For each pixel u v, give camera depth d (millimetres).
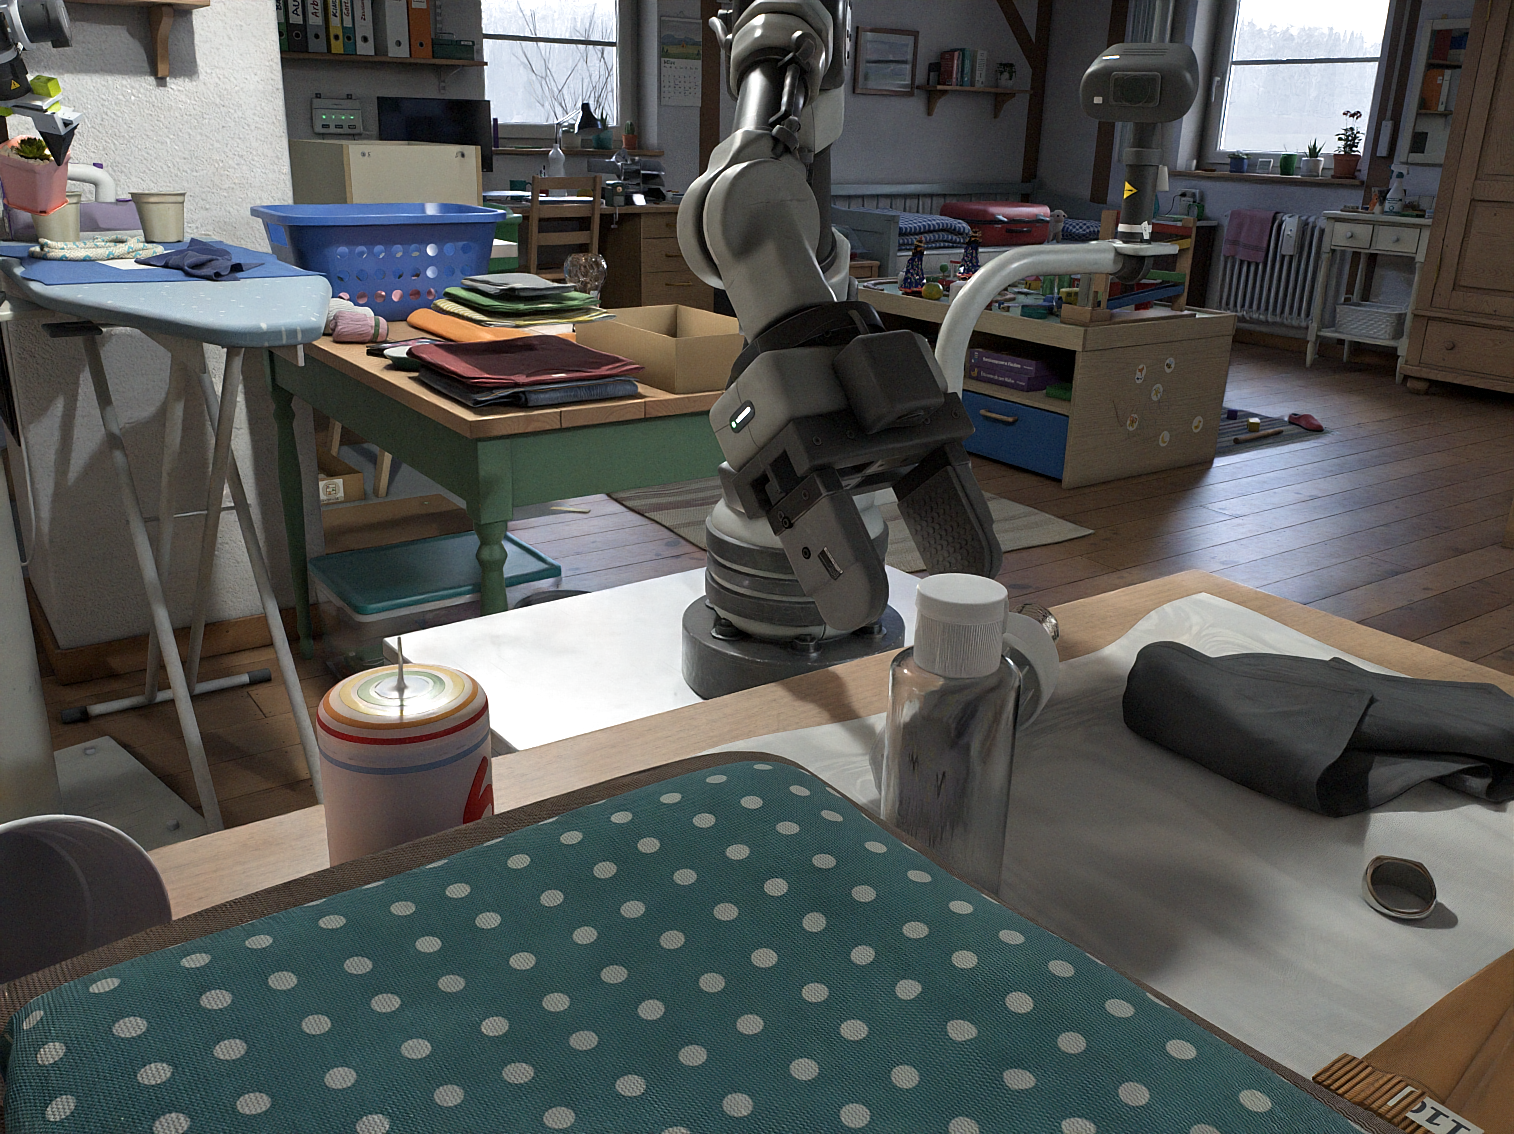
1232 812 489
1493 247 5561
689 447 1918
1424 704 550
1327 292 6845
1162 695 546
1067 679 603
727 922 278
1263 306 7024
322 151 3605
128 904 355
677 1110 229
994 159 8109
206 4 2282
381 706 384
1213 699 556
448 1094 230
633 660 1038
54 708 2506
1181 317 4412
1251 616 688
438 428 1838
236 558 2743
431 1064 237
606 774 506
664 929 277
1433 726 522
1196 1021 281
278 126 2546
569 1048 244
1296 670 582
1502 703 559
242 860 442
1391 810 494
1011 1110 229
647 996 258
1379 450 4869
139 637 2662
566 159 6458
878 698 580
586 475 1829
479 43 6220
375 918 277
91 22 2316
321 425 4815
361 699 388
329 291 1753
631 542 3580
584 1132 224
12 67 1735
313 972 257
